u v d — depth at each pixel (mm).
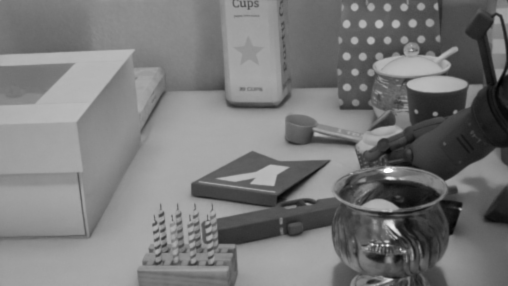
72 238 925
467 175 1018
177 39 1418
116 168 1047
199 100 1362
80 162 889
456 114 894
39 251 901
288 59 1326
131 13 1413
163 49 1426
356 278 794
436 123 899
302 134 1138
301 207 909
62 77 1037
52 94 971
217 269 776
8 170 898
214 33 1407
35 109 922
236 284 811
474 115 871
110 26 1425
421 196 789
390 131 996
